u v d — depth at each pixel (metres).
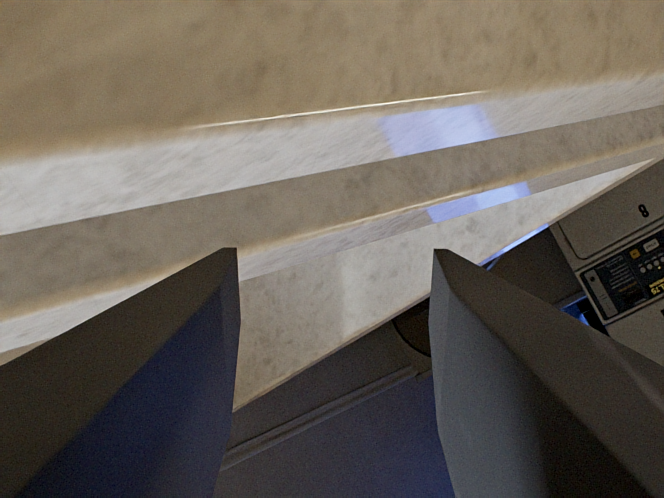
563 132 0.395
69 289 0.212
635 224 3.349
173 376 0.079
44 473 0.055
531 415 0.071
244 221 0.255
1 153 0.127
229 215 0.252
